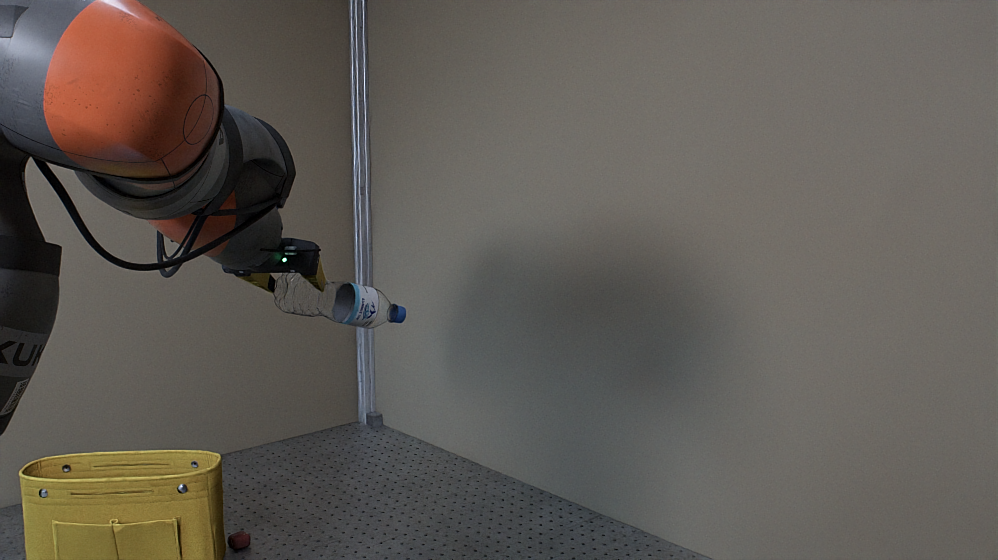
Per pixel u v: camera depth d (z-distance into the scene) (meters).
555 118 1.658
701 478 1.504
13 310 0.624
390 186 2.052
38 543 1.406
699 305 1.470
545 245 1.712
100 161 0.650
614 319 1.607
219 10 1.850
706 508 1.503
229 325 1.951
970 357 1.164
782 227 1.345
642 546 1.553
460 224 1.887
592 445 1.679
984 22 1.107
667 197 1.493
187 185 0.827
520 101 1.719
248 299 1.973
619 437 1.628
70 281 1.723
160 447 1.881
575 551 1.536
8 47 0.604
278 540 1.572
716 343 1.454
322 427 2.137
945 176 1.163
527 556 1.518
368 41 2.054
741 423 1.435
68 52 0.606
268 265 1.186
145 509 1.413
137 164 0.657
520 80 1.713
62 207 1.697
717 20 1.387
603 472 1.666
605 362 1.633
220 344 1.943
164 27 0.645
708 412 1.480
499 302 1.825
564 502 1.735
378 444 2.047
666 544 1.560
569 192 1.652
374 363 2.177
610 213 1.587
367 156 2.093
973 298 1.154
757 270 1.384
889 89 1.204
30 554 1.415
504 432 1.857
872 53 1.216
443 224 1.928
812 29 1.275
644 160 1.520
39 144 0.638
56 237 1.697
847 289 1.280
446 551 1.535
